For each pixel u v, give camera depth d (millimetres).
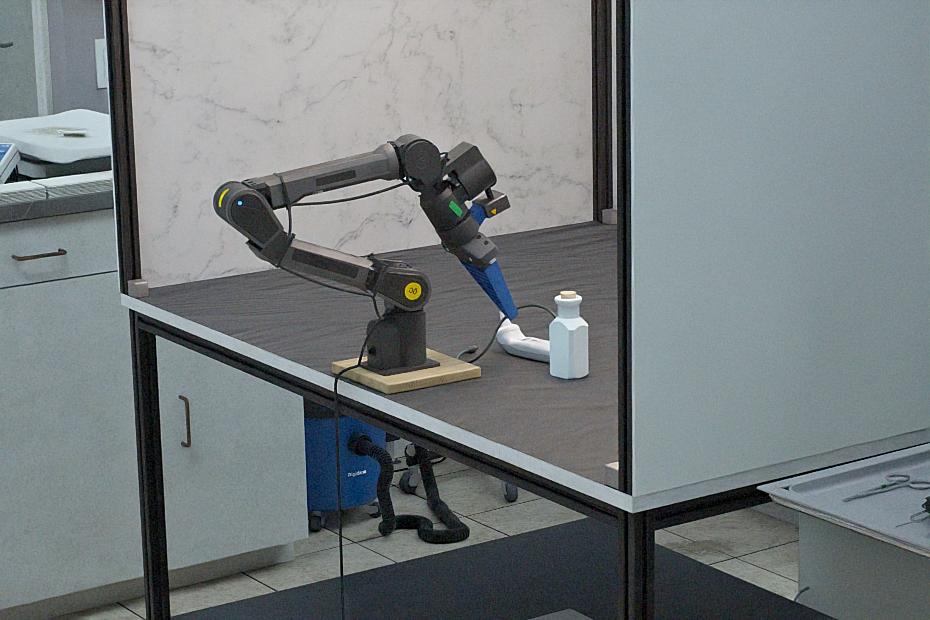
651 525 2917
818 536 4480
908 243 3059
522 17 4459
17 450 4707
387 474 5272
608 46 4551
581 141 4593
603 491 2928
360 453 5367
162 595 4196
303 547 5316
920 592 4268
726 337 2909
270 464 5067
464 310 3892
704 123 2826
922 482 2627
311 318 3858
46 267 4672
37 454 4735
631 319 2825
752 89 2859
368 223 4347
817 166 2943
